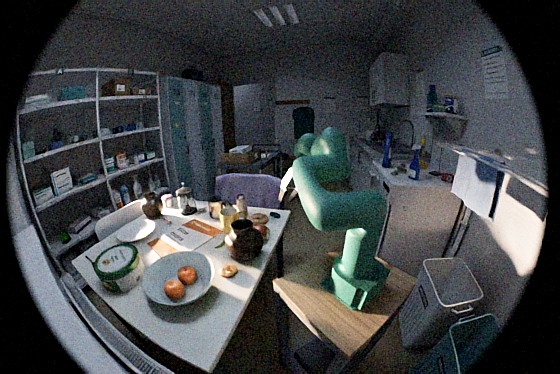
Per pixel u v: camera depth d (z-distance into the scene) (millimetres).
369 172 1466
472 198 428
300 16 1974
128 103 1621
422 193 932
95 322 310
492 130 565
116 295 395
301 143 673
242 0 1525
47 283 162
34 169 708
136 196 1733
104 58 1221
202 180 2632
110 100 1227
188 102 2170
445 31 748
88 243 1121
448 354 307
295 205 2729
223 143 3117
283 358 679
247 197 1354
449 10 578
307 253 1722
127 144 1820
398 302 373
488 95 538
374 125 2833
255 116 5068
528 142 300
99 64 1189
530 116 257
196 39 2428
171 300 426
